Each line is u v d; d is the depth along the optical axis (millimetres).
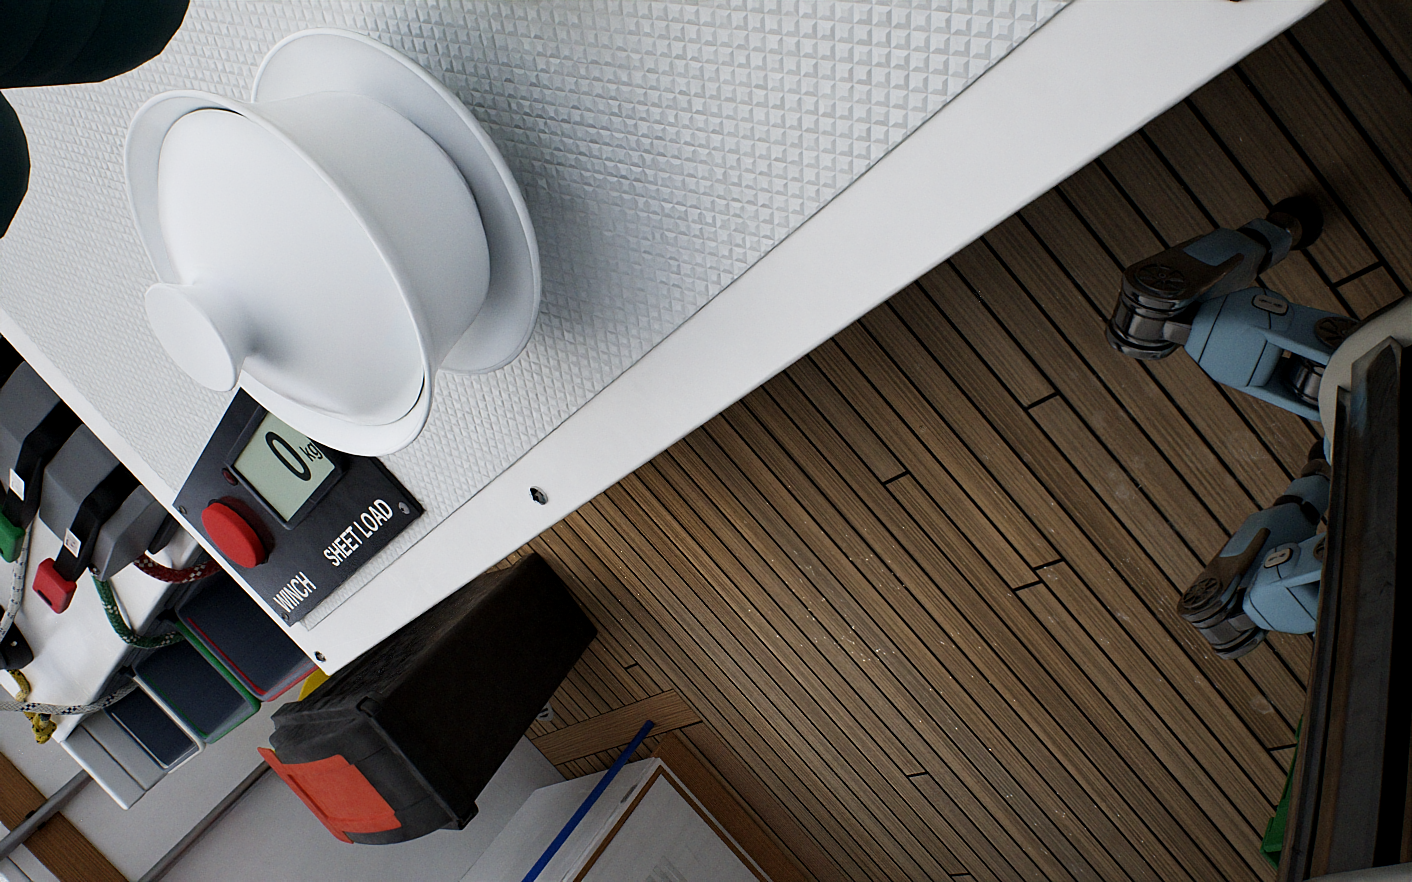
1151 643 1406
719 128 256
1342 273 1024
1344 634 611
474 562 443
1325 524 1180
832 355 1418
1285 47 942
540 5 264
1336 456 728
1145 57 198
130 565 828
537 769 2595
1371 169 959
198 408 496
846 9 223
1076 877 1768
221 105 249
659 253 289
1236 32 188
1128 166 1077
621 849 2041
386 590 503
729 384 304
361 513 461
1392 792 529
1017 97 215
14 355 607
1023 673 1565
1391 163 947
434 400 388
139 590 852
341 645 570
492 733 1932
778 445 1569
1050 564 1422
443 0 279
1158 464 1251
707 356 303
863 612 1679
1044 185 223
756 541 1721
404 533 458
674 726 2197
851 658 1760
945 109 225
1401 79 906
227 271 258
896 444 1446
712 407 313
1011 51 211
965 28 212
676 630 1993
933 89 222
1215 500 1237
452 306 275
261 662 975
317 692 2096
